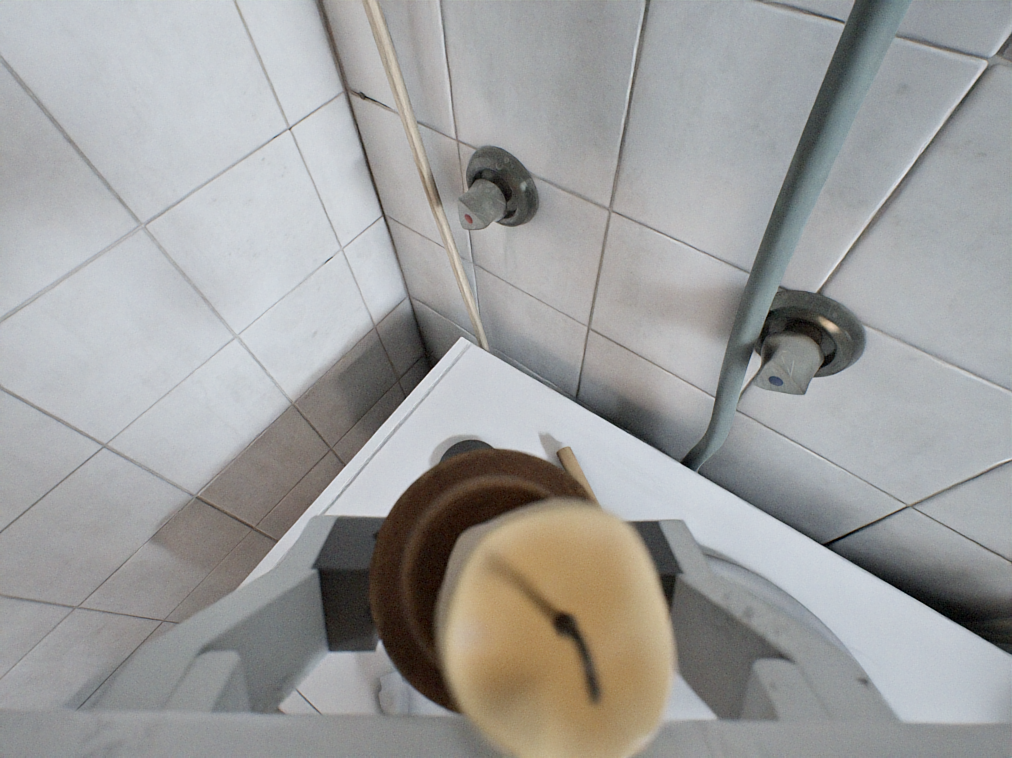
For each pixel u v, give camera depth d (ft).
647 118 1.030
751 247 1.092
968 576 1.401
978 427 1.060
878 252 0.935
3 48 0.957
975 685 1.315
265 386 1.981
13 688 1.748
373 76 1.464
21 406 1.305
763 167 0.955
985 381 0.985
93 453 1.536
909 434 1.183
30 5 0.957
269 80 1.393
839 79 0.663
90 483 1.580
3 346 1.205
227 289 1.620
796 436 1.431
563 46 1.033
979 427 1.059
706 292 1.261
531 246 1.571
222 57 1.266
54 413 1.382
